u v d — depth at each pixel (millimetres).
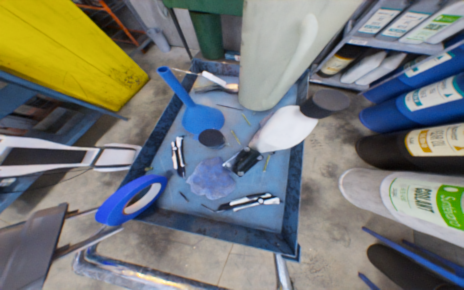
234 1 752
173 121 335
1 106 617
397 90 1090
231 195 263
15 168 273
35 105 1145
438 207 515
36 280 102
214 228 216
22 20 639
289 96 361
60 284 801
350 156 1080
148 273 156
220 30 1095
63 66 828
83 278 809
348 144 1123
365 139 1075
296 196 220
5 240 103
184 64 1586
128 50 1723
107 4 1190
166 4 877
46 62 761
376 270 793
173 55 1660
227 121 333
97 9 1221
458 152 601
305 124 118
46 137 982
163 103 1351
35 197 1008
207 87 360
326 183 1000
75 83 915
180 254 846
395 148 832
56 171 1087
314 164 1060
